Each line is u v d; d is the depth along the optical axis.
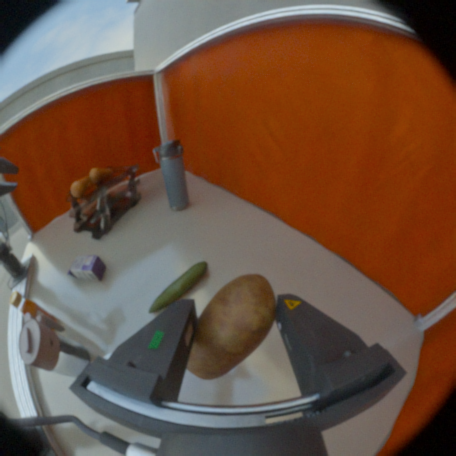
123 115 0.626
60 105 0.346
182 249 0.445
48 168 0.474
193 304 0.111
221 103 0.463
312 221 0.438
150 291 0.346
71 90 0.324
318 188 0.373
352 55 0.100
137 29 0.502
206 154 0.676
